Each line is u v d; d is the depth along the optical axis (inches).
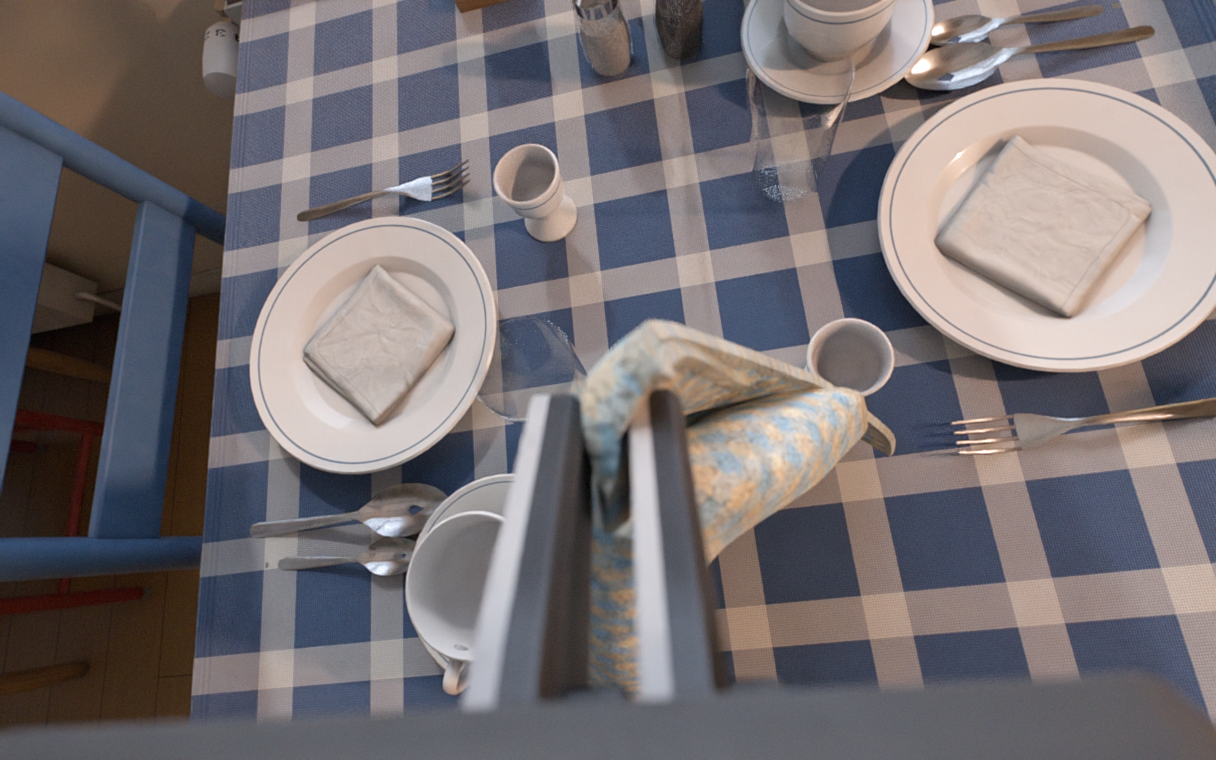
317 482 17.89
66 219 45.04
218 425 18.95
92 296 50.67
